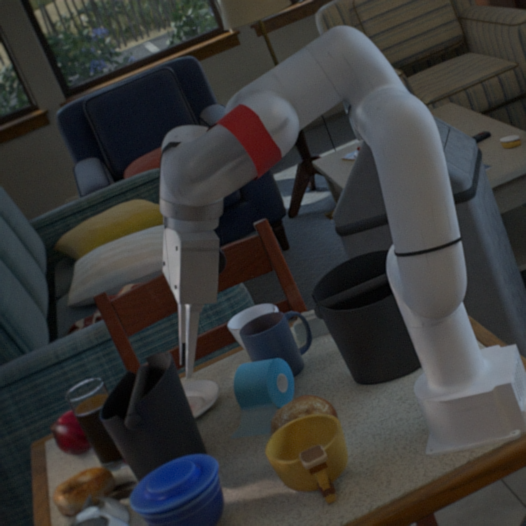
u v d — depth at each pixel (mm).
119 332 2331
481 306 3025
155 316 2369
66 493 1752
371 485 1525
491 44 5107
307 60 1376
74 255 4189
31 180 6759
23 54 6581
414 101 1330
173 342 3022
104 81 6837
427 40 5279
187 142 1362
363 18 5239
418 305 1383
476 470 1470
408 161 1318
